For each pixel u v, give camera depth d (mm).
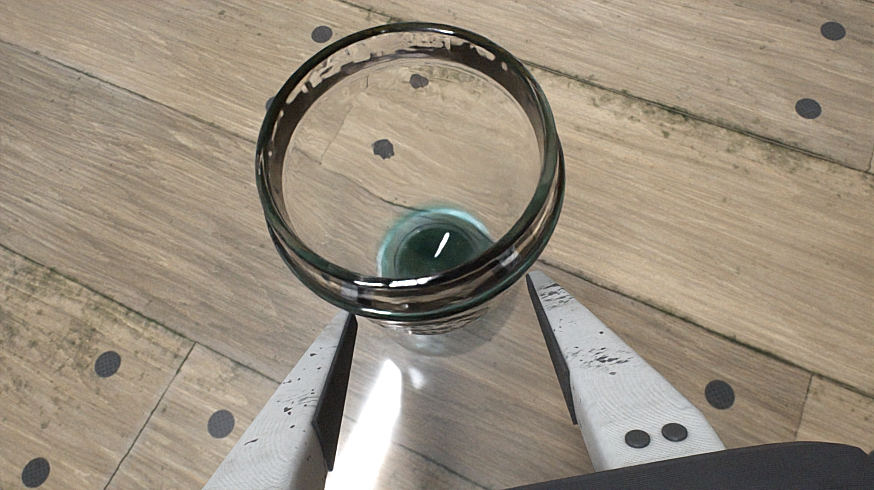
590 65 318
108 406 270
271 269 289
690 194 287
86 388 274
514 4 336
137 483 257
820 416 247
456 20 335
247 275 288
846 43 311
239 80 331
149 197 308
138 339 281
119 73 339
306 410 144
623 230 283
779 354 257
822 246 273
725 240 277
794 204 281
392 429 257
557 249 282
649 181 291
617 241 281
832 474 86
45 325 287
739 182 287
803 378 253
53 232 305
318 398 149
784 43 313
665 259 276
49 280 295
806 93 302
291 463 125
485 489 246
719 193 286
